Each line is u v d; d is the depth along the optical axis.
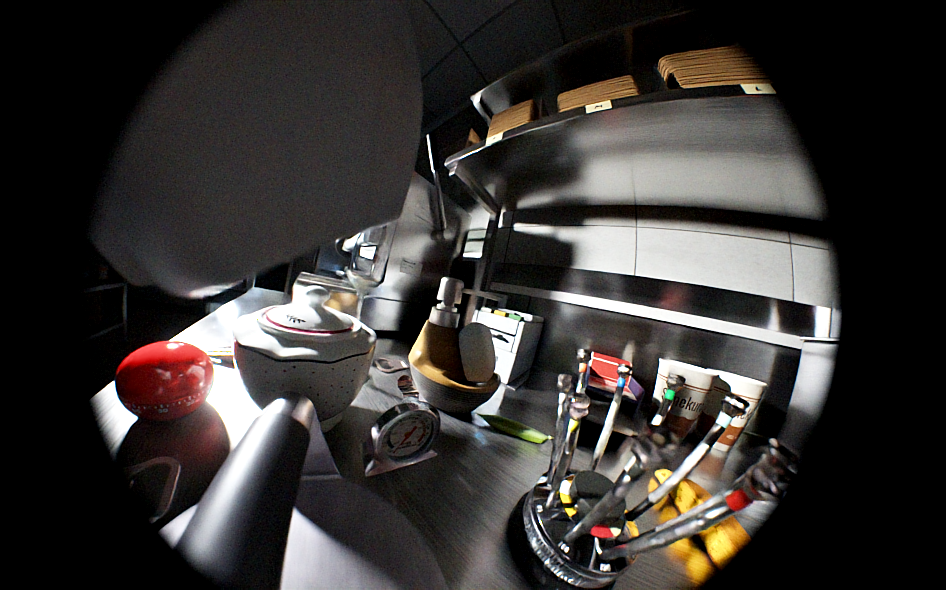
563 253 0.456
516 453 0.135
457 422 0.173
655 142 0.153
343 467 0.084
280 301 0.408
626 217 0.343
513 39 0.490
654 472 0.087
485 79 0.798
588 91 0.191
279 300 0.414
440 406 0.184
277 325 0.084
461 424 0.171
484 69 0.721
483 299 0.585
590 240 0.407
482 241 0.663
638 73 0.166
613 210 0.367
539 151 0.282
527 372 0.378
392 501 0.071
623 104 0.132
